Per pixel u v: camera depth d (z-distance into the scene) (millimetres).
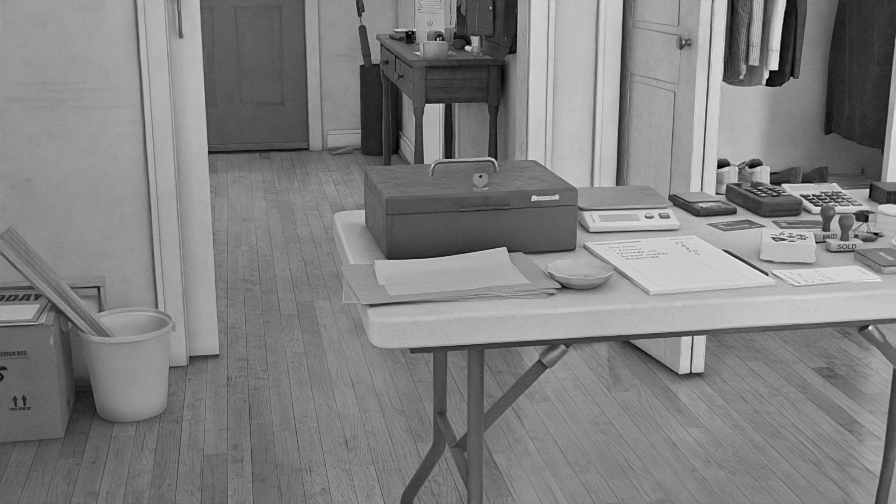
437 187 1813
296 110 6560
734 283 1653
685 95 3142
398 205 1755
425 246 1781
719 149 4327
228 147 6545
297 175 5977
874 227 1937
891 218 2046
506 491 2661
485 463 2799
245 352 3520
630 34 3389
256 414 3077
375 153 6475
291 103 6545
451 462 2804
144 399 3022
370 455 2841
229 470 2762
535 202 1799
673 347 3327
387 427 2998
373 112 6415
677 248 1830
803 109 4343
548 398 3181
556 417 3059
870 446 2887
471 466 1764
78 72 3150
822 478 2721
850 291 1643
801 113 4346
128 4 3126
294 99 6542
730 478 2722
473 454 1758
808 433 2961
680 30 3142
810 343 3595
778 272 1721
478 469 1765
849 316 1648
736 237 1922
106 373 2979
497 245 1805
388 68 4527
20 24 3092
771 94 4305
